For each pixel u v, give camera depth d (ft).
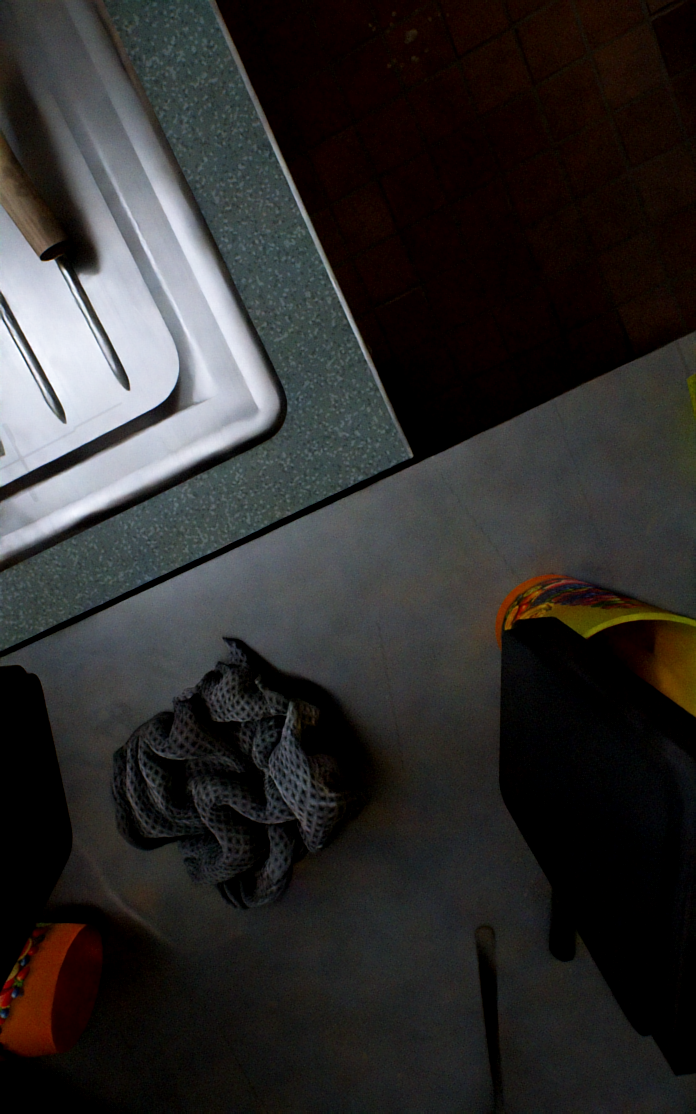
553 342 3.665
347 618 1.115
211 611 1.136
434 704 1.132
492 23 3.392
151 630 1.153
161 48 0.968
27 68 1.002
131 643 1.162
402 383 3.786
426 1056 1.276
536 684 0.235
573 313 3.626
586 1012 1.224
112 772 1.217
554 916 1.147
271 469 1.076
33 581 1.155
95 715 1.197
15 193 0.954
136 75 0.976
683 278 3.545
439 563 1.081
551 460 1.031
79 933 1.195
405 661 1.121
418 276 3.666
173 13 0.957
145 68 0.975
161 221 1.007
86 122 0.990
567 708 0.209
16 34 0.995
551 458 1.031
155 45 0.968
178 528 1.111
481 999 1.240
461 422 3.796
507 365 3.710
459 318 3.685
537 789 0.243
